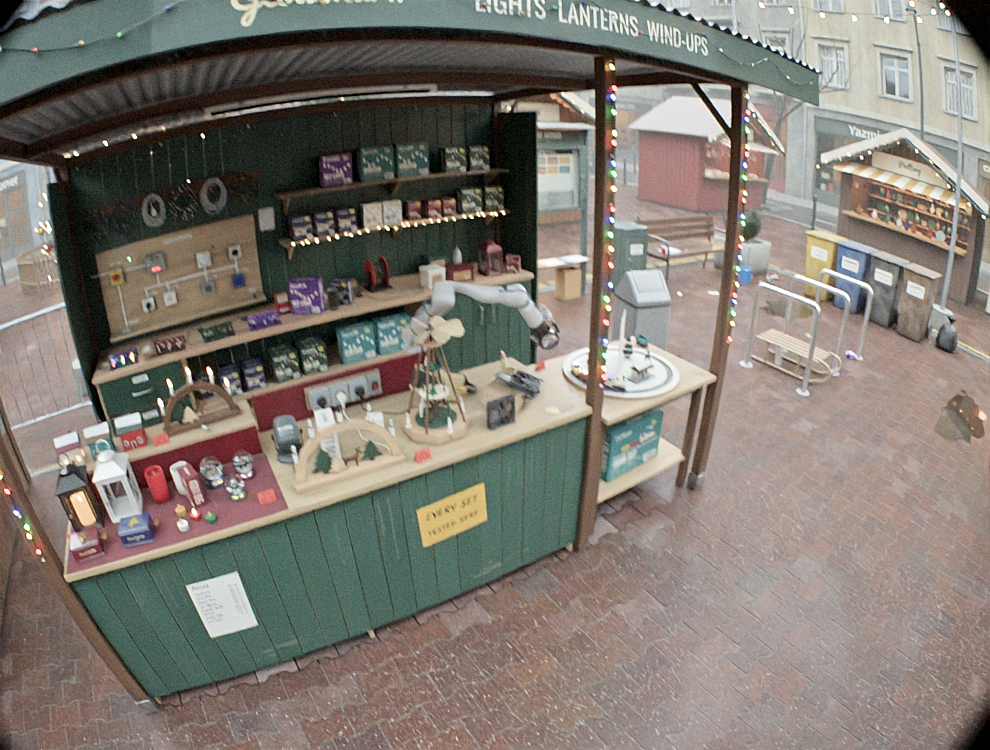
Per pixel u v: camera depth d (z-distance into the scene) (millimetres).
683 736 1749
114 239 2867
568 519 2644
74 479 1518
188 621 1739
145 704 1711
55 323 6831
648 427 2974
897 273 5337
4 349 6001
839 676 1832
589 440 2458
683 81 2420
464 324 3958
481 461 2188
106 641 1554
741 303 6341
